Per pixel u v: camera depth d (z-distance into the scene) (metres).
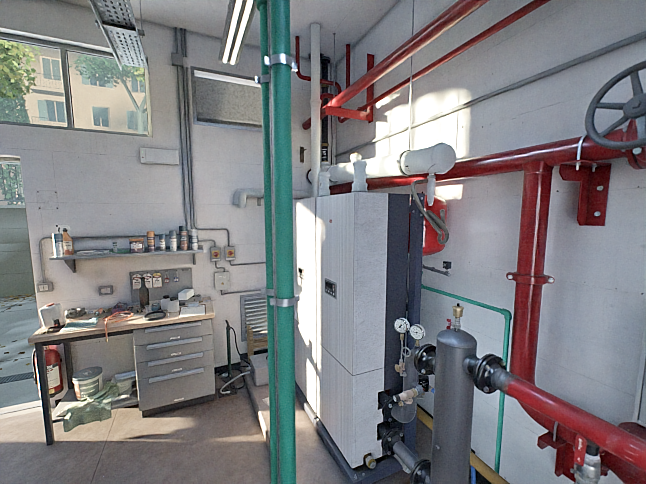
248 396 2.924
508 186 1.722
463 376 1.289
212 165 3.104
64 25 2.510
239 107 3.230
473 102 1.869
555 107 1.485
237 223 3.272
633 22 1.216
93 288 2.787
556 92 1.478
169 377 2.588
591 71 1.348
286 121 0.962
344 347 1.865
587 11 1.350
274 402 1.217
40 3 2.435
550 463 1.590
